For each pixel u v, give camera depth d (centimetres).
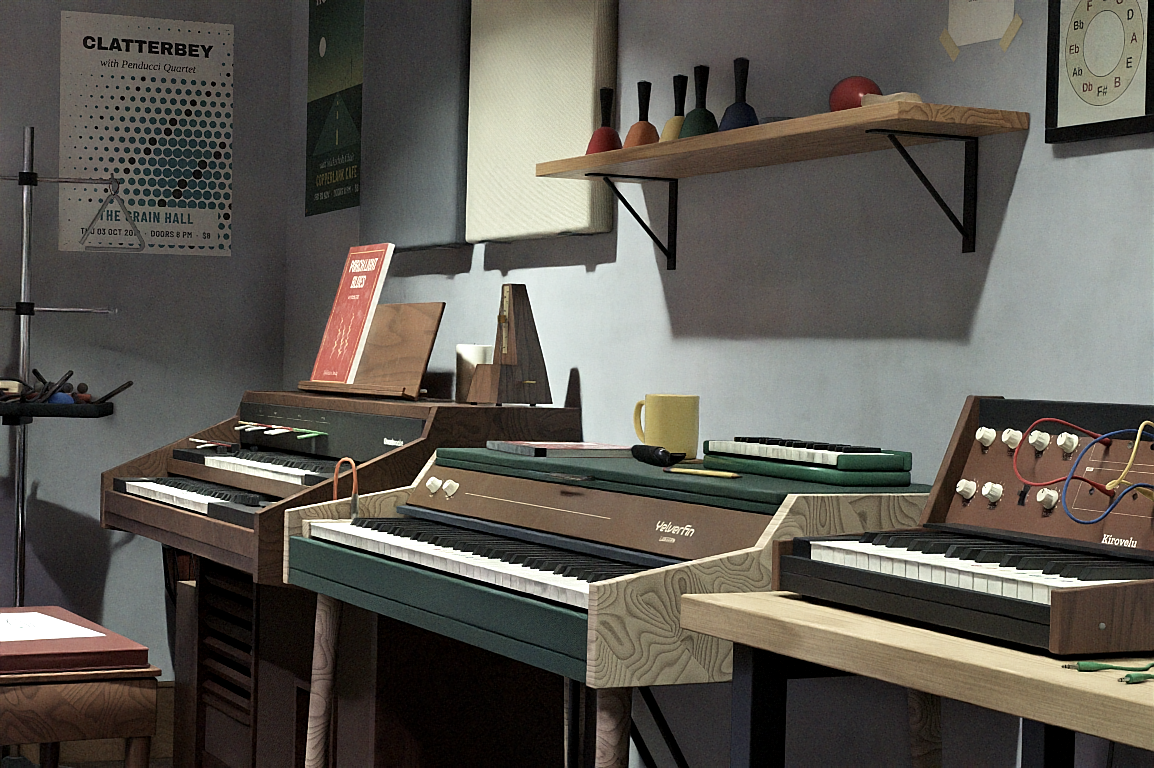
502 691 365.1
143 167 520.1
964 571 201.7
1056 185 260.8
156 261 522.2
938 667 188.2
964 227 277.1
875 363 295.9
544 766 368.9
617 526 279.3
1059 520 221.3
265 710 416.6
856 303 300.5
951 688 186.4
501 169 401.9
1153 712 162.9
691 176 345.1
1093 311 254.1
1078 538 217.3
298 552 332.2
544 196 384.2
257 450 434.4
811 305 311.3
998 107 271.6
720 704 333.4
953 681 186.2
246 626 457.9
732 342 332.1
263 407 441.2
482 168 410.2
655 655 240.1
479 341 423.2
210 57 526.8
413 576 287.6
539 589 256.4
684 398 314.3
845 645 201.8
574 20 374.1
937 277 283.0
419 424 361.3
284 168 536.0
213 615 451.6
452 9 425.8
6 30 505.2
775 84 321.7
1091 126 252.3
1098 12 252.4
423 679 358.6
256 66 532.2
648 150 315.7
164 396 523.9
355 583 308.4
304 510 337.5
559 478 303.8
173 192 523.5
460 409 360.4
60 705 349.4
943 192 282.1
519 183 394.3
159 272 522.6
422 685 358.6
